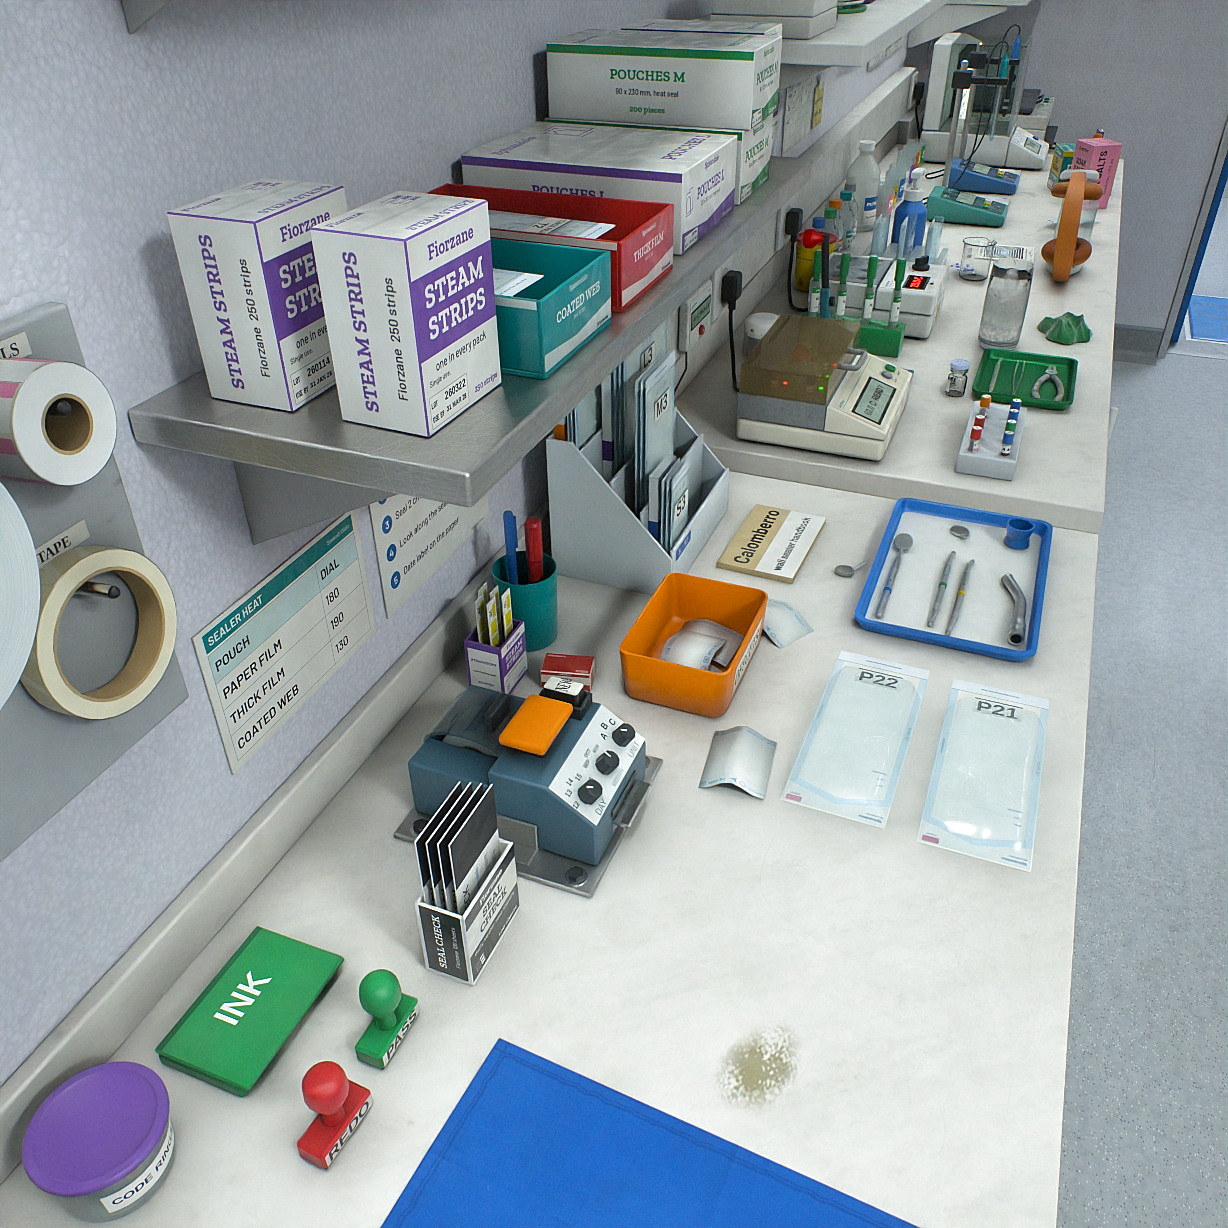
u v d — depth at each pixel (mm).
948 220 2371
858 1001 755
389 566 956
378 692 966
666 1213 637
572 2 1064
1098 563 2881
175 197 641
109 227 601
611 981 771
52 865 661
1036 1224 631
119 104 590
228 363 627
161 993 761
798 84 1942
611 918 817
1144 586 2787
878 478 1412
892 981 768
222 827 813
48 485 582
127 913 734
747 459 1471
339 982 773
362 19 769
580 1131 679
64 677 590
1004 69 2330
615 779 865
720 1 1218
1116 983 1803
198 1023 728
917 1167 659
